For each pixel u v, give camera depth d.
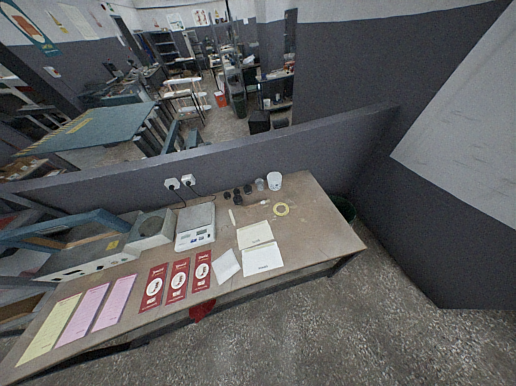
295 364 1.198
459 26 0.864
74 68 3.573
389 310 1.336
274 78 3.580
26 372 0.750
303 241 0.935
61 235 1.217
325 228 0.975
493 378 1.139
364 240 1.711
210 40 8.803
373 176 1.518
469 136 0.894
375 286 1.442
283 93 4.599
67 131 1.532
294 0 8.465
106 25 5.146
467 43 0.848
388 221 1.498
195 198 1.283
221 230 1.051
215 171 1.155
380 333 1.260
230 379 1.194
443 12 0.905
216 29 8.587
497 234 0.912
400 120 1.172
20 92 3.535
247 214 1.114
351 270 1.536
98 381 1.305
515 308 0.960
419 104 1.051
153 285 0.865
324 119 1.159
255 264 0.877
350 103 1.572
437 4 0.921
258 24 3.830
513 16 0.747
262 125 3.182
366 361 1.182
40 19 3.341
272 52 3.663
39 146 1.354
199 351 1.302
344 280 1.488
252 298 1.293
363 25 1.301
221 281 0.832
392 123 1.229
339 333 1.273
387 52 1.168
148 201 1.213
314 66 2.011
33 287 0.923
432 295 1.336
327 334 1.275
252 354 1.252
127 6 6.869
